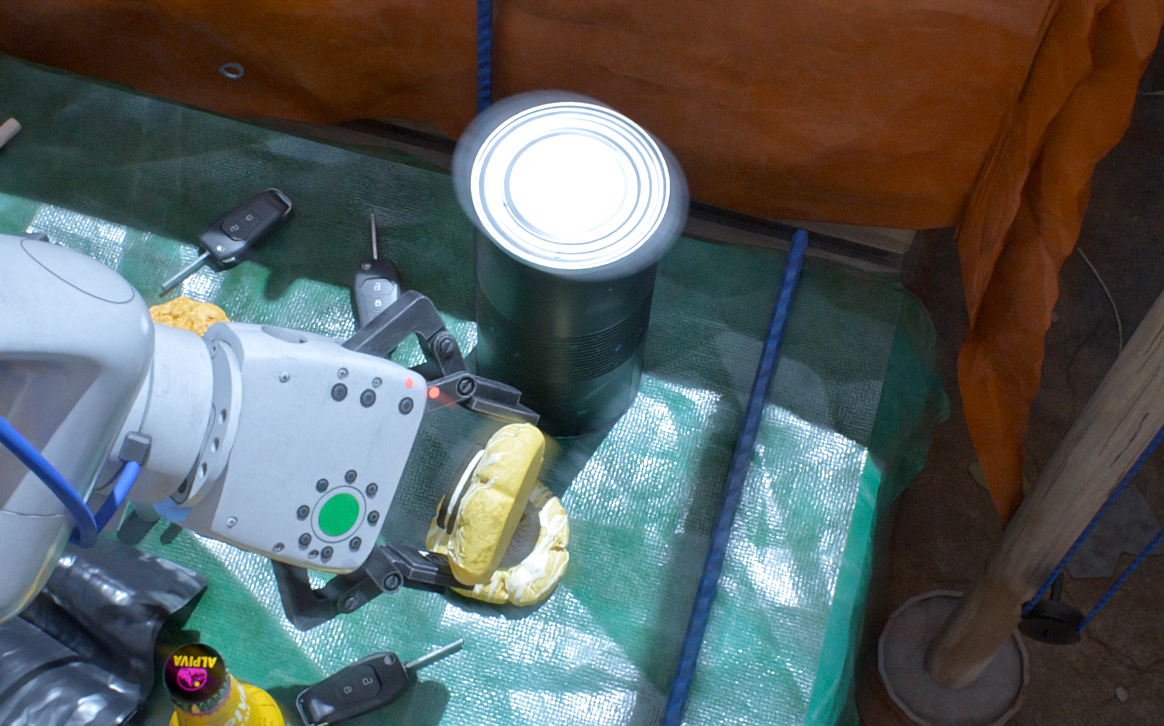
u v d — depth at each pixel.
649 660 0.993
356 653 0.993
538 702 0.982
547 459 1.051
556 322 0.931
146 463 0.723
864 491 1.049
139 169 1.143
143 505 1.007
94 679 0.970
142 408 0.715
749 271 1.113
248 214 1.113
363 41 1.228
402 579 0.834
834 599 1.013
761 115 1.165
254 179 1.140
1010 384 1.295
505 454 0.812
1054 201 1.131
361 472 0.794
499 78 1.213
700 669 0.991
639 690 0.985
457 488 0.828
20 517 0.619
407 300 0.808
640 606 1.008
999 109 1.105
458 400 0.823
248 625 1.000
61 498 0.600
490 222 0.895
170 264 1.110
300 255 1.114
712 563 1.009
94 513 0.749
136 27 1.291
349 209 1.131
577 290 0.901
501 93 1.226
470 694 0.983
